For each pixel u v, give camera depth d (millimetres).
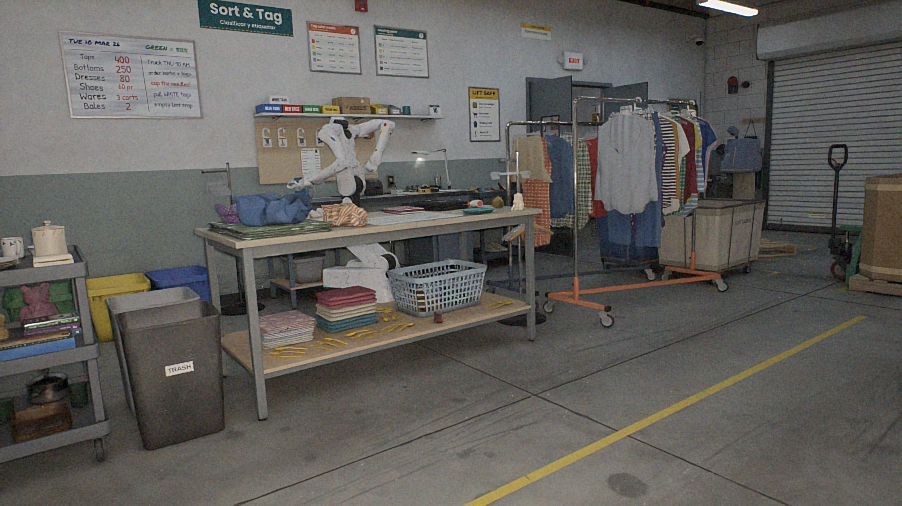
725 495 2009
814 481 2073
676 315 4254
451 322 3408
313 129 5397
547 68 7133
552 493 2060
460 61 6343
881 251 4584
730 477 2118
